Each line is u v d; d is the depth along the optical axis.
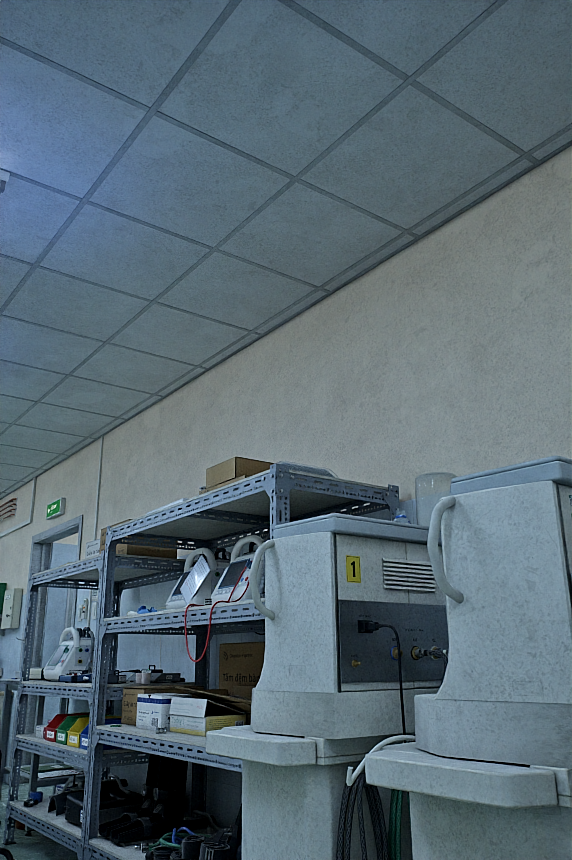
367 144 2.543
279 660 1.883
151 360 4.343
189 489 4.426
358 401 3.260
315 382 3.555
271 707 1.875
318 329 3.614
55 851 3.914
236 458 2.959
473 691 1.366
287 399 3.728
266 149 2.563
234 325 3.901
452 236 2.958
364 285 3.374
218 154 2.586
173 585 4.372
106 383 4.687
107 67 2.204
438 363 2.895
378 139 2.519
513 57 2.180
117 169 2.659
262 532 3.600
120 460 5.396
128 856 2.948
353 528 1.876
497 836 1.276
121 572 4.364
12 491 7.596
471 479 1.471
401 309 3.133
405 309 3.112
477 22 2.056
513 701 1.306
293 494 2.904
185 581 3.319
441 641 1.989
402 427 2.998
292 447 3.616
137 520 3.397
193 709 2.919
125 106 2.359
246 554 3.159
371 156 2.603
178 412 4.740
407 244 3.149
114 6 1.999
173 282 3.449
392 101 2.348
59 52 2.148
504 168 2.669
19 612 6.679
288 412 3.700
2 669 6.809
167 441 4.798
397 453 2.995
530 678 1.291
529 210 2.656
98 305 3.669
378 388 3.164
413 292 3.090
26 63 2.186
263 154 2.588
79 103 2.344
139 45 2.126
